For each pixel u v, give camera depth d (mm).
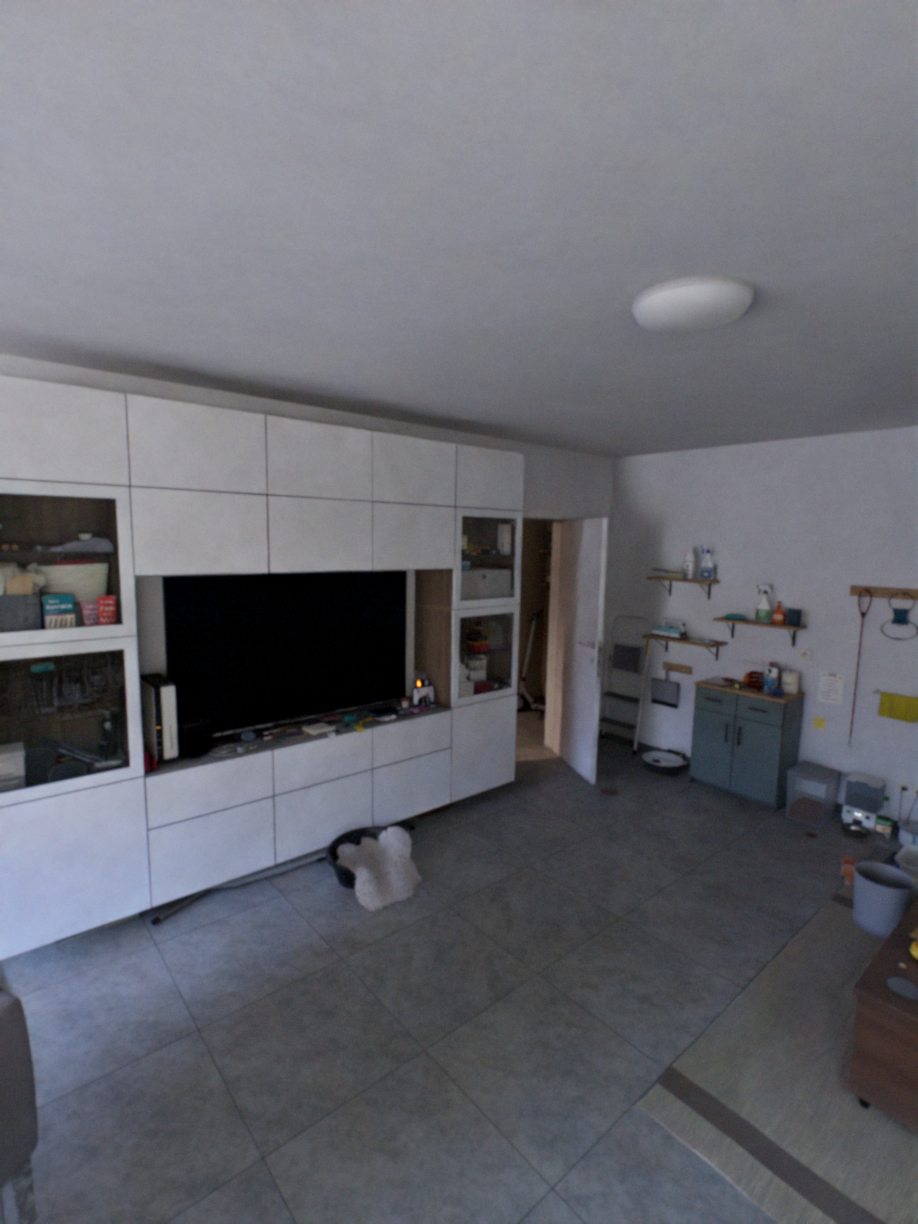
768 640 4421
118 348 2418
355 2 830
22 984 2424
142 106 1040
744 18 843
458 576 3744
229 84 987
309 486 3035
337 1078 2033
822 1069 2091
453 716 3844
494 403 3287
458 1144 1817
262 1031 2220
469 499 3736
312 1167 1741
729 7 826
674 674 5024
